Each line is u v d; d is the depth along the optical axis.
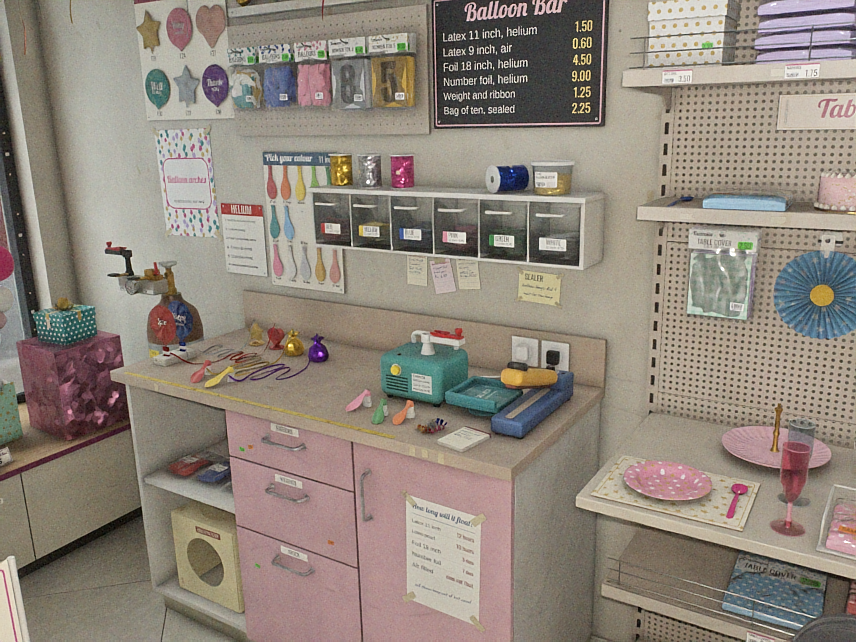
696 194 1.847
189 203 2.910
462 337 2.011
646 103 1.928
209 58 2.673
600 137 2.010
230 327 2.951
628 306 2.077
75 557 3.011
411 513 1.888
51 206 3.291
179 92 2.783
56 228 3.322
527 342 2.234
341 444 1.962
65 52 3.097
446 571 1.870
